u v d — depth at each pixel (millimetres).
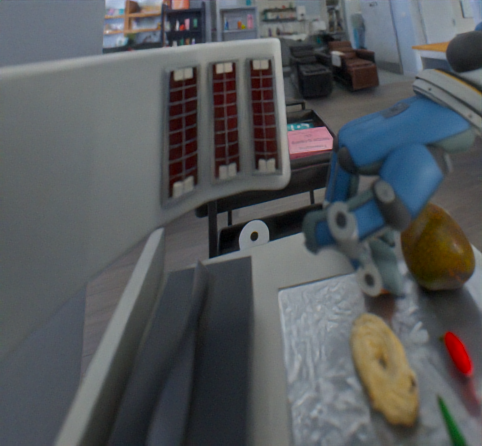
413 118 226
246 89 263
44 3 486
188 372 160
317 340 205
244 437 134
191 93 241
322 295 239
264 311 230
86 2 618
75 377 517
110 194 181
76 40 574
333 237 181
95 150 178
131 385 157
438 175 191
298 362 193
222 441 133
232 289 211
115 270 887
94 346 671
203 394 151
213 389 153
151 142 211
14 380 389
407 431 157
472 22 3772
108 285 835
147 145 208
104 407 160
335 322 217
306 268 267
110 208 179
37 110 150
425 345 197
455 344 185
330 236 182
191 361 166
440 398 161
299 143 477
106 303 778
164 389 140
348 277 254
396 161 201
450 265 226
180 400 145
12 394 385
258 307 233
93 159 176
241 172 240
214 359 167
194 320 186
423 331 206
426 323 211
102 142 182
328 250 286
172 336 181
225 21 2699
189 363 164
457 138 204
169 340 179
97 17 661
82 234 163
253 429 162
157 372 162
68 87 167
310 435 158
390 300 231
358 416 164
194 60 251
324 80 2677
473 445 150
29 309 135
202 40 2635
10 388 383
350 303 231
